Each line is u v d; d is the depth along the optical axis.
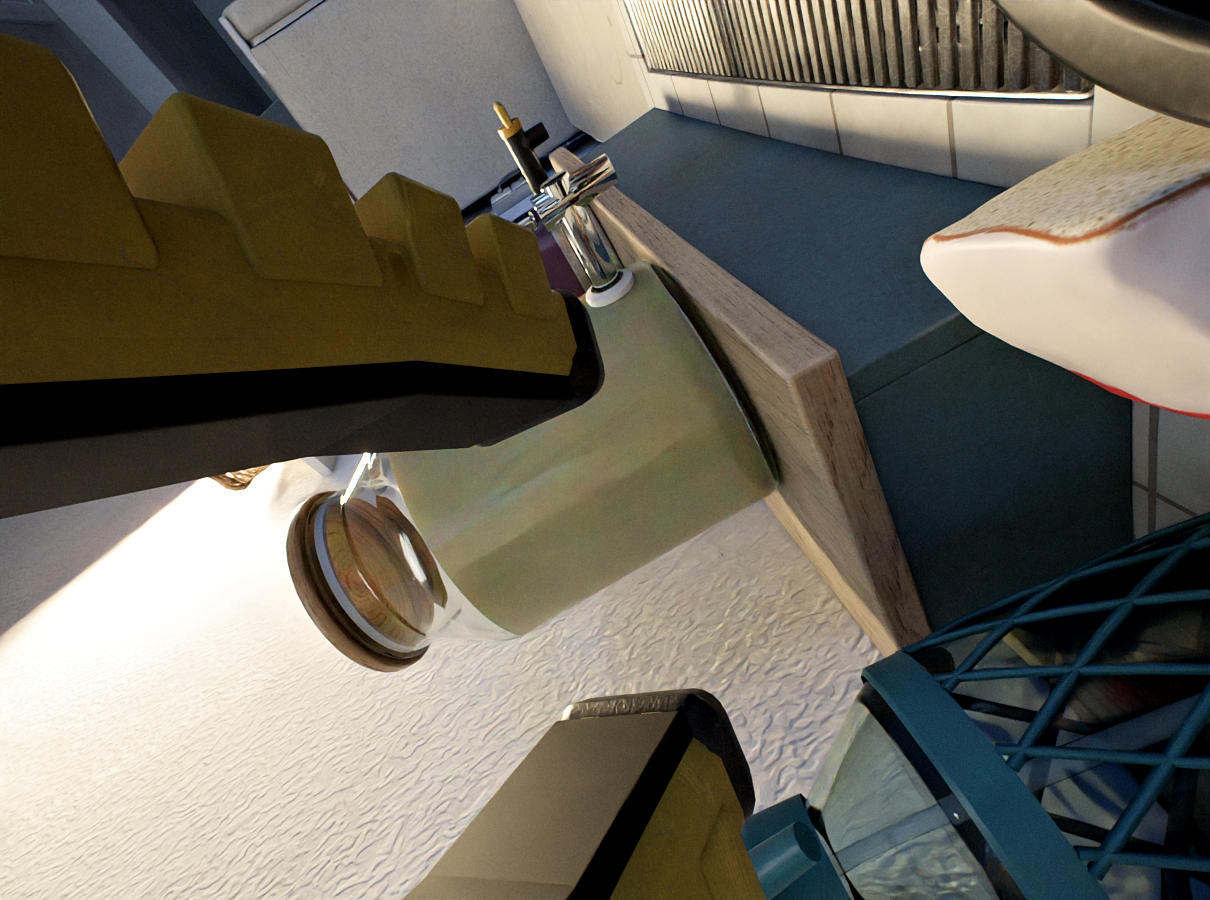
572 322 0.067
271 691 0.713
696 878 0.056
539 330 0.062
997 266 0.142
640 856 0.053
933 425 0.275
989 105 0.276
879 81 0.333
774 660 0.451
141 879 0.611
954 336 0.251
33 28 3.831
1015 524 0.326
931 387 0.263
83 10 4.162
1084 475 0.315
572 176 0.319
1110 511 0.335
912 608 0.333
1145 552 0.227
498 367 0.057
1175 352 0.129
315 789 0.581
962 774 0.198
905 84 0.326
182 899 0.571
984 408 0.276
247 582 0.925
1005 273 0.141
